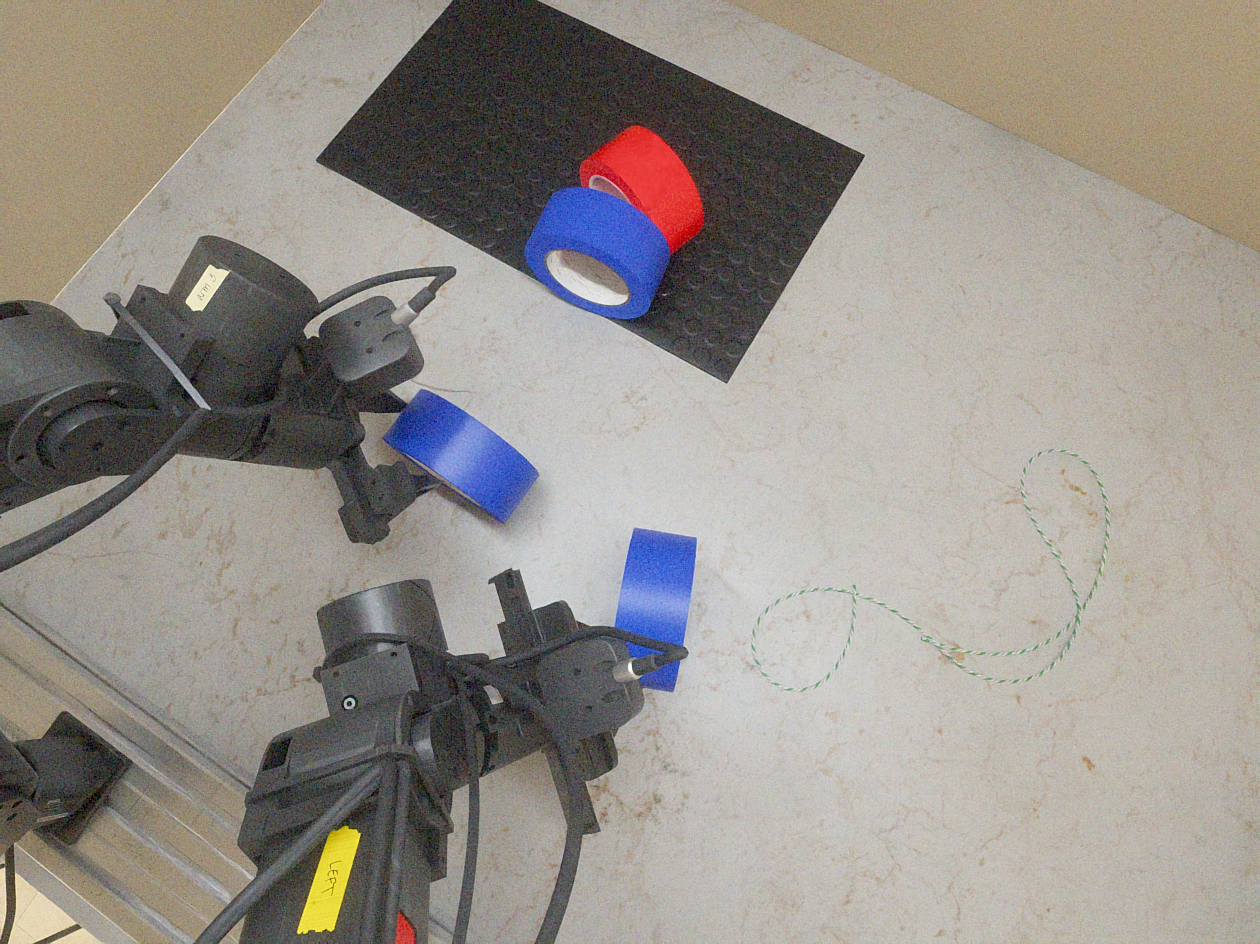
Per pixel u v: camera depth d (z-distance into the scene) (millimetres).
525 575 599
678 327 656
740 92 732
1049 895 532
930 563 601
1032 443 629
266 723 568
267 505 616
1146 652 580
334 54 748
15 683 537
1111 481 619
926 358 651
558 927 209
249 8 695
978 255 680
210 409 329
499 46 745
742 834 545
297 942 221
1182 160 645
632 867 539
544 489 619
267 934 226
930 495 616
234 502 617
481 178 701
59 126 597
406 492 448
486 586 597
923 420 635
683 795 553
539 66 738
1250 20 524
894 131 719
